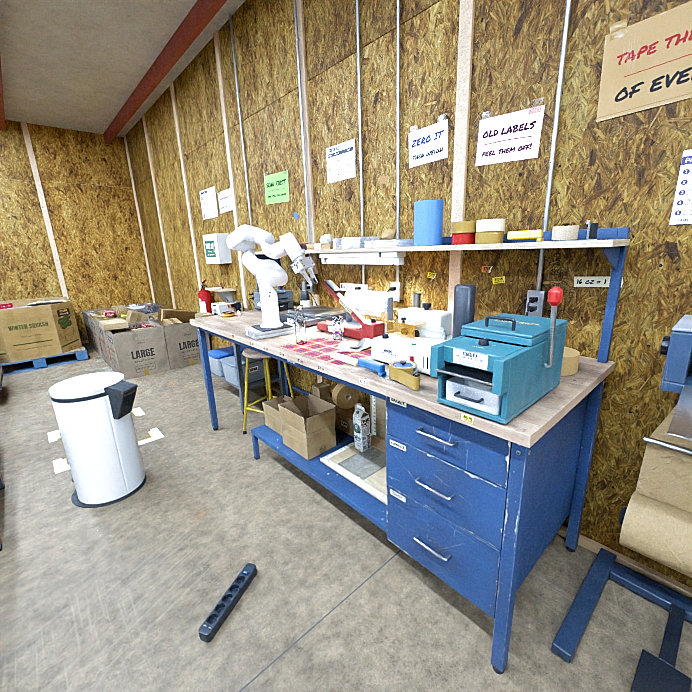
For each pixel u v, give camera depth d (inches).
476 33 61.58
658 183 48.51
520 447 37.48
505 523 40.67
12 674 48.06
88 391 73.67
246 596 57.77
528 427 36.42
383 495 66.45
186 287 196.58
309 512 75.72
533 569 60.74
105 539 70.42
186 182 166.47
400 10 71.04
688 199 46.60
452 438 43.89
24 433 114.43
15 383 160.90
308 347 68.79
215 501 80.07
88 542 69.83
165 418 121.41
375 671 46.95
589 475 62.52
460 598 56.21
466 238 60.69
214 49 125.39
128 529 72.78
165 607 56.44
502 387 34.49
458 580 47.94
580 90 52.68
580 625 49.77
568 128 54.68
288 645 50.40
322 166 96.78
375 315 93.34
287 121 103.85
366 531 70.12
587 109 52.53
